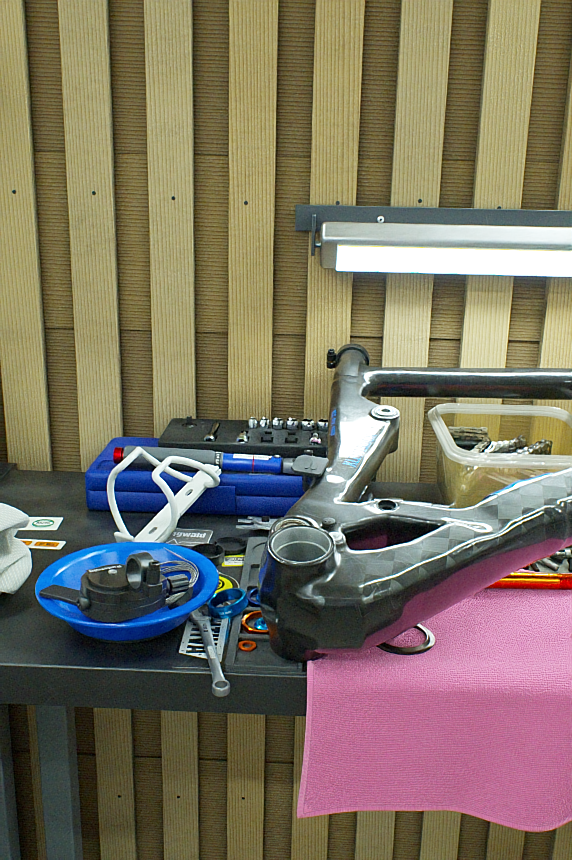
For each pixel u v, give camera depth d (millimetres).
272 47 934
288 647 625
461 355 1024
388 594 597
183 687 634
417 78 937
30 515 913
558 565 812
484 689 616
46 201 1006
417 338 1019
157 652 654
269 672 627
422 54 930
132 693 637
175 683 633
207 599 667
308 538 632
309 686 616
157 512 926
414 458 1063
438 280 1014
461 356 1024
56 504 945
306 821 1226
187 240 997
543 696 615
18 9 933
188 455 922
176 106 955
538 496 693
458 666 628
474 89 955
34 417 1067
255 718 1180
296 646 620
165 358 1039
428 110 946
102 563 745
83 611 626
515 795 633
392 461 1065
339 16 923
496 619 703
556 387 932
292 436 992
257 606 716
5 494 972
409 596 606
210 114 974
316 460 754
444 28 922
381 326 1032
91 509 928
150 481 913
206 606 724
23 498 961
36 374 1051
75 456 1100
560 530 687
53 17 951
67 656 646
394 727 627
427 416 1066
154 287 1015
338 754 636
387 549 630
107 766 1212
